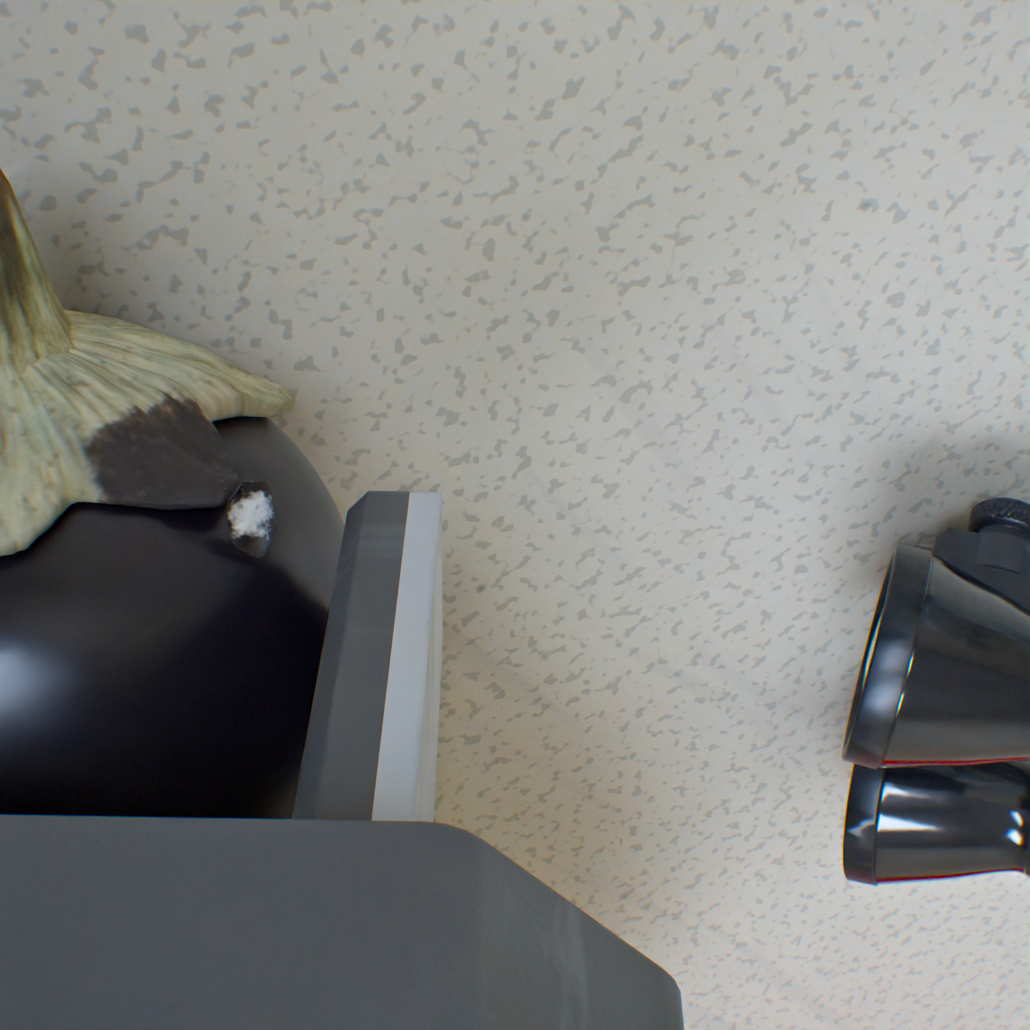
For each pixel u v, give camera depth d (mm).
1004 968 364
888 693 220
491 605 249
